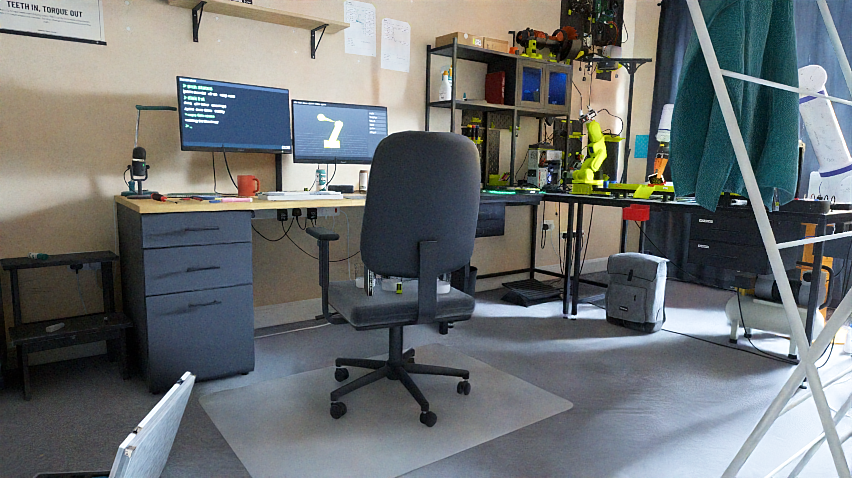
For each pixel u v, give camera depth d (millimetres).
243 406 2035
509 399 2141
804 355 673
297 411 2003
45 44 2291
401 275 1823
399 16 3296
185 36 2607
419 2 3369
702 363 2580
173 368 2113
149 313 2037
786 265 2515
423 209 1774
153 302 2040
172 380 2116
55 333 2064
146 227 1994
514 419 1973
